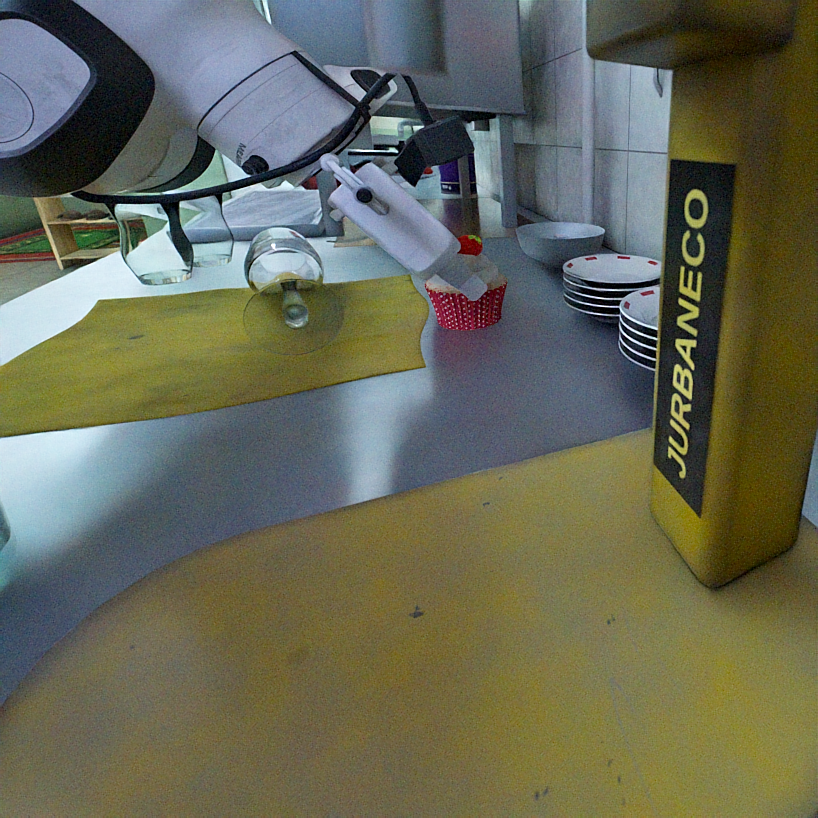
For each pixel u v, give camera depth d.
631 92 0.602
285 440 0.244
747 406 0.130
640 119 0.590
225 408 0.270
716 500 0.140
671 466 0.159
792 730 0.118
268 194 1.016
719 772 0.109
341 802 0.102
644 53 0.112
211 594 0.146
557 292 0.502
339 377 0.307
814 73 0.106
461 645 0.134
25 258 3.602
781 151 0.108
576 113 0.770
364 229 0.275
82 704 0.117
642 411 0.285
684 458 0.150
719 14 0.087
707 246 0.126
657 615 0.145
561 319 0.427
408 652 0.132
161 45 0.253
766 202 0.111
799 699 0.125
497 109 0.767
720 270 0.122
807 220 0.120
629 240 0.658
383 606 0.144
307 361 0.327
